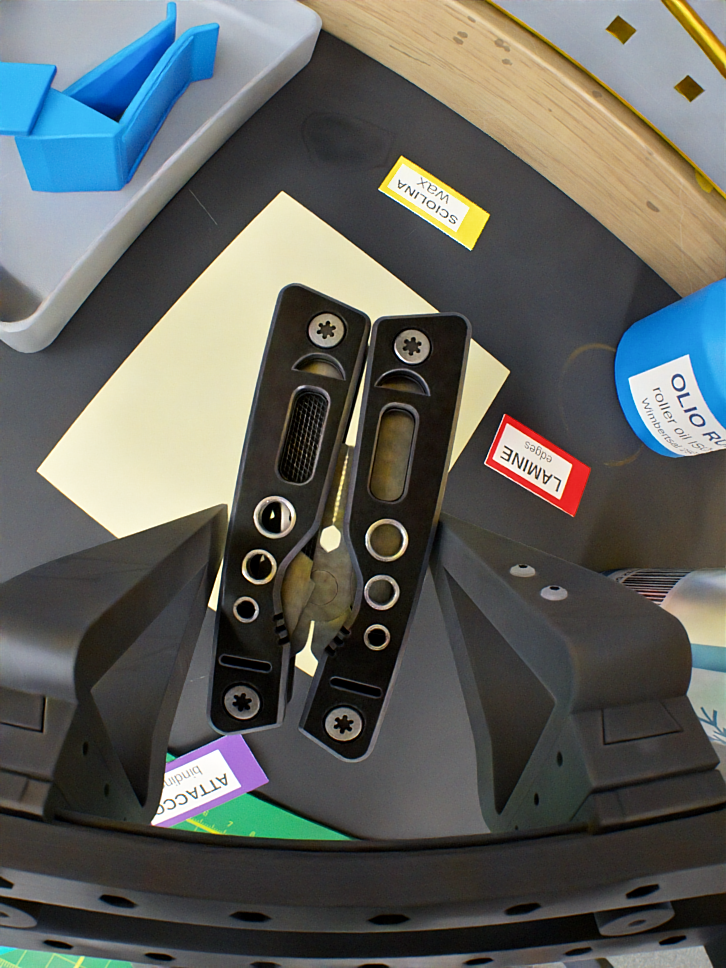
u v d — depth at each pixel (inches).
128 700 3.87
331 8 9.78
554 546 9.53
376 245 9.70
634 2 6.85
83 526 7.70
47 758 2.27
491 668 4.22
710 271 10.38
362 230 9.69
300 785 7.74
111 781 2.94
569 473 9.79
